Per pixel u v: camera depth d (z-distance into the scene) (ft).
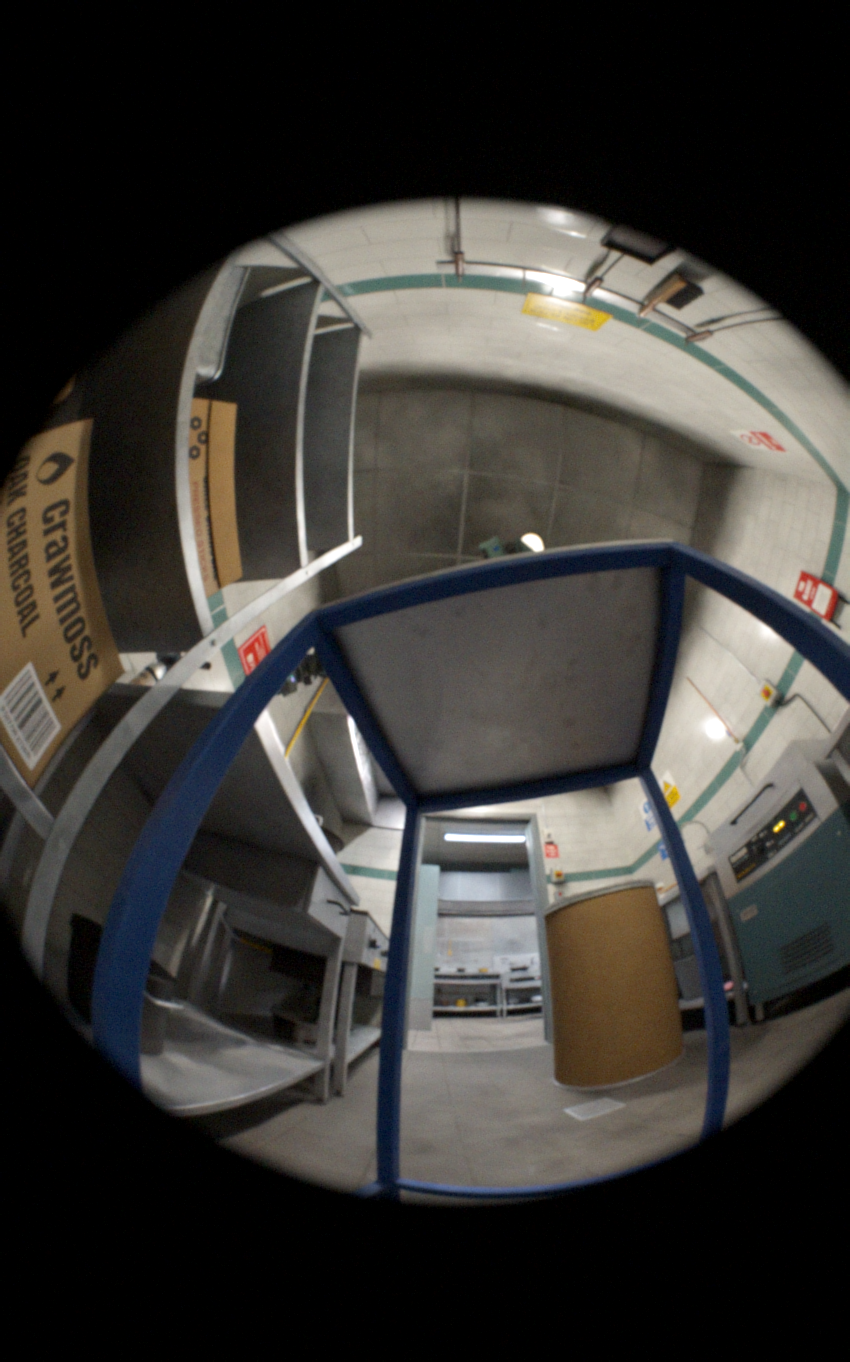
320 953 2.672
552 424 4.619
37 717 0.361
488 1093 1.630
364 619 1.082
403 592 1.019
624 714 1.437
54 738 0.462
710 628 5.542
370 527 6.187
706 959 0.698
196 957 1.832
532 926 15.583
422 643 1.227
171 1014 0.779
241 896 1.882
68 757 0.976
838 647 0.274
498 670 1.299
